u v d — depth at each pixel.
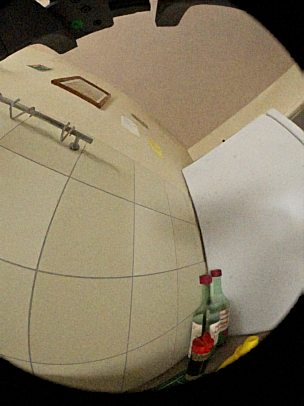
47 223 0.128
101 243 0.158
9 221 0.099
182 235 0.295
